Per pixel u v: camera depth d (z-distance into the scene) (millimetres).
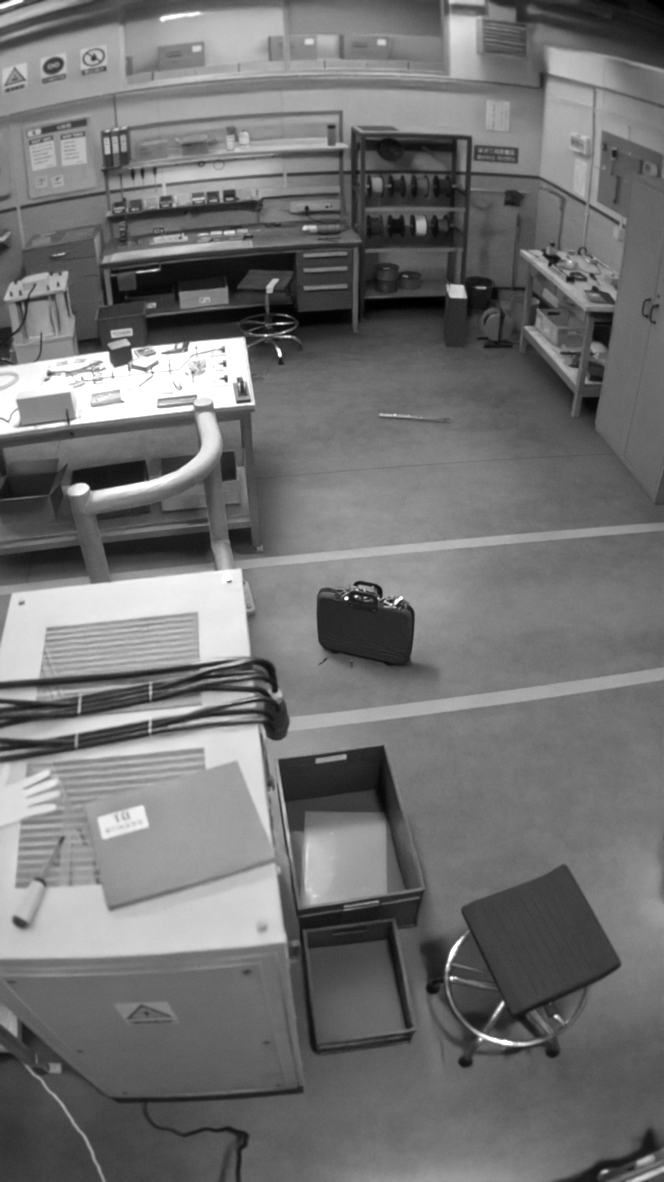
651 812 2837
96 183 5644
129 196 5790
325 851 2763
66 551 4107
